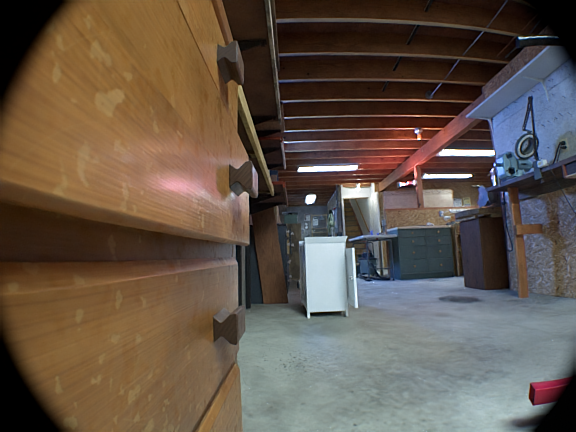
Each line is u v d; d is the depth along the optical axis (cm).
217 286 37.6
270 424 72.4
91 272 14.1
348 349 133.0
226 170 35.9
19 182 7.4
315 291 205.0
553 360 91.2
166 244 25.1
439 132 419.0
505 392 76.8
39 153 8.2
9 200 7.5
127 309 16.7
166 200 18.4
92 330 13.3
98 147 11.5
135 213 14.5
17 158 7.3
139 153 15.0
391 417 72.7
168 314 22.5
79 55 9.9
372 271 506.5
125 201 13.6
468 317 176.8
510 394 74.9
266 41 117.5
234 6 98.1
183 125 21.6
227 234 35.3
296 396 88.5
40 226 11.4
